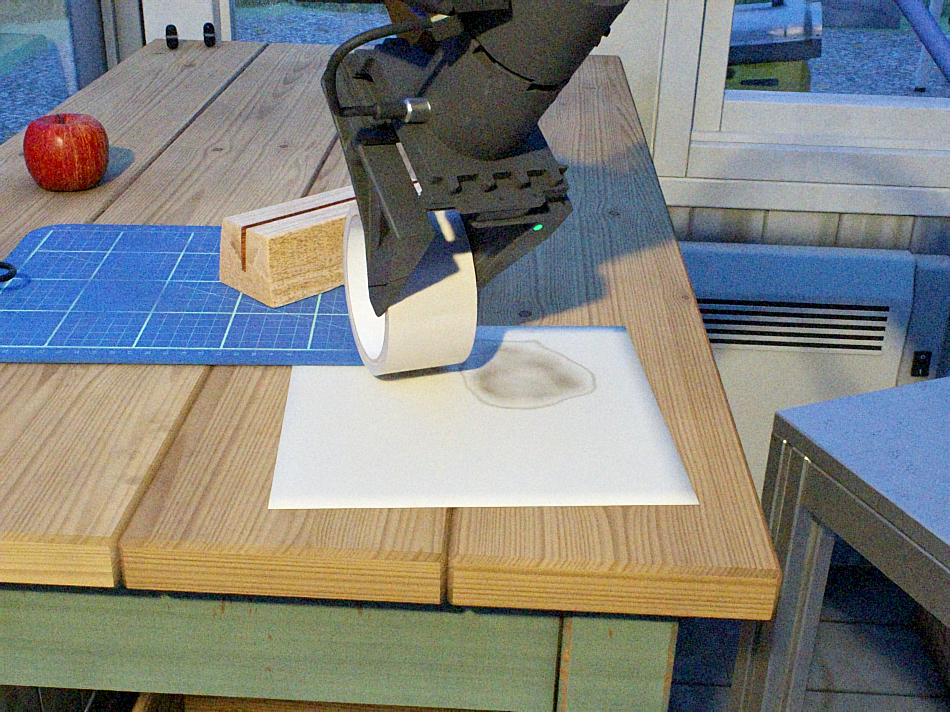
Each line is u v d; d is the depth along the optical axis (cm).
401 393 64.5
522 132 54.2
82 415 61.4
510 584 51.6
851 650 162.5
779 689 89.0
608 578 51.2
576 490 56.1
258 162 101.9
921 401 83.9
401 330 60.9
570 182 99.2
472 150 54.3
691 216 157.9
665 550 52.0
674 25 146.1
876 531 74.3
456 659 59.3
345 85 55.9
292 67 135.0
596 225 89.8
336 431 60.6
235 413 62.0
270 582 52.1
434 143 54.2
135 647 59.8
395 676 59.9
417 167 53.9
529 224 58.5
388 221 54.1
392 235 54.0
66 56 478.7
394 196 54.7
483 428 61.3
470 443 59.8
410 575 51.6
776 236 158.3
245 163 101.5
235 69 133.3
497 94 51.4
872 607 171.1
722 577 50.9
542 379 66.4
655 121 152.0
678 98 150.0
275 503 54.4
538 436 60.7
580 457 58.9
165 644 59.7
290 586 52.2
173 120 113.3
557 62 49.9
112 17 148.0
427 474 57.1
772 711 89.8
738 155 152.9
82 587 58.3
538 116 53.7
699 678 156.5
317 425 61.1
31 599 58.8
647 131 152.5
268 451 58.6
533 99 51.8
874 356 157.0
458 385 65.5
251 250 73.3
